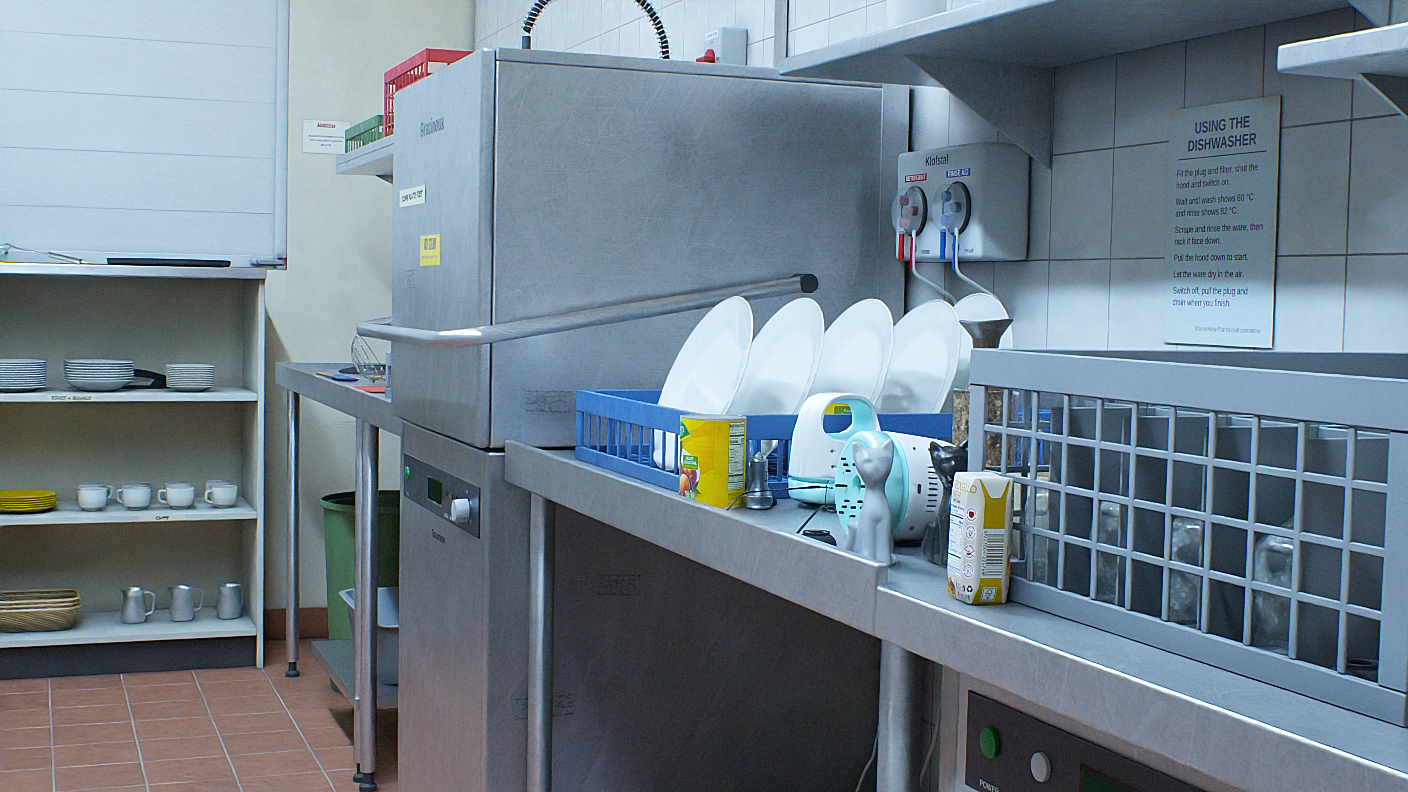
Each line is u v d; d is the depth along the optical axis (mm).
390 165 4566
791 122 2690
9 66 5100
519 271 2540
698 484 1906
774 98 2677
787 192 2695
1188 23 2011
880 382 2207
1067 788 1261
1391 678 975
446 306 2713
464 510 2636
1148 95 2220
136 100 5244
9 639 4797
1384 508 1089
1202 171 2112
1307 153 1941
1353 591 1084
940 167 2556
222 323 5349
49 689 4716
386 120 4356
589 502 2152
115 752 4100
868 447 1636
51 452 5181
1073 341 2383
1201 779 1120
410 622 3072
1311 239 1936
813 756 2773
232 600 5168
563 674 2604
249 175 5387
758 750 2735
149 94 5256
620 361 2608
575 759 2620
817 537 1622
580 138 2563
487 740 2566
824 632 2767
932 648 1335
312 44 5400
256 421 5033
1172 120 2167
